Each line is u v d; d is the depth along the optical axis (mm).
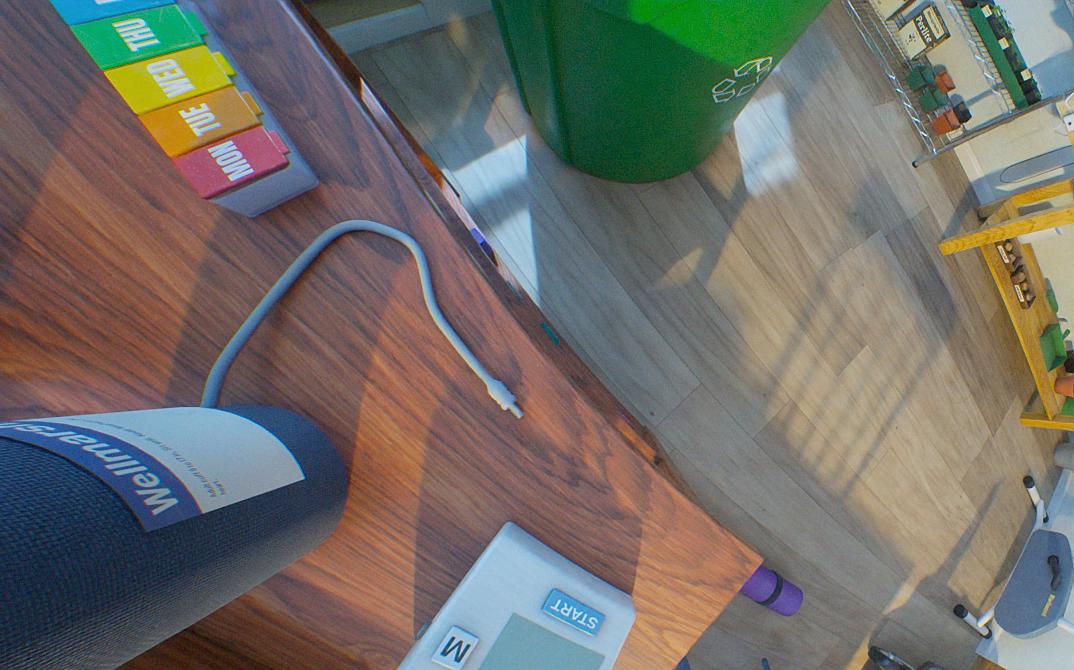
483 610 122
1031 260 1788
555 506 188
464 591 118
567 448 196
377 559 108
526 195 614
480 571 129
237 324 65
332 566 91
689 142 694
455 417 147
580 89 425
